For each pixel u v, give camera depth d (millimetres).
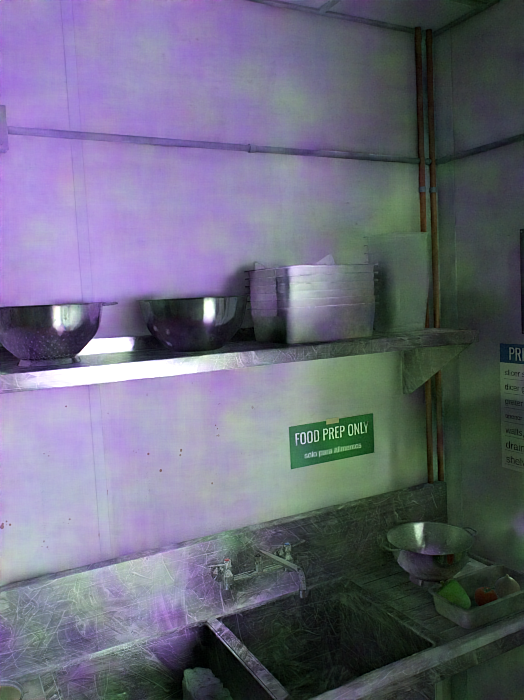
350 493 2163
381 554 2163
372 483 2207
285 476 2035
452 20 2122
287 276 1676
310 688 1950
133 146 1749
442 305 2310
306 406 2061
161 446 1830
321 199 2050
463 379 2249
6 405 1624
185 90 1812
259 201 1943
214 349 1644
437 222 2292
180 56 1800
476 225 2138
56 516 1697
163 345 1813
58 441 1690
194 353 1578
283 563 1703
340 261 2097
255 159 1929
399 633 1793
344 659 2051
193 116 1828
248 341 1906
